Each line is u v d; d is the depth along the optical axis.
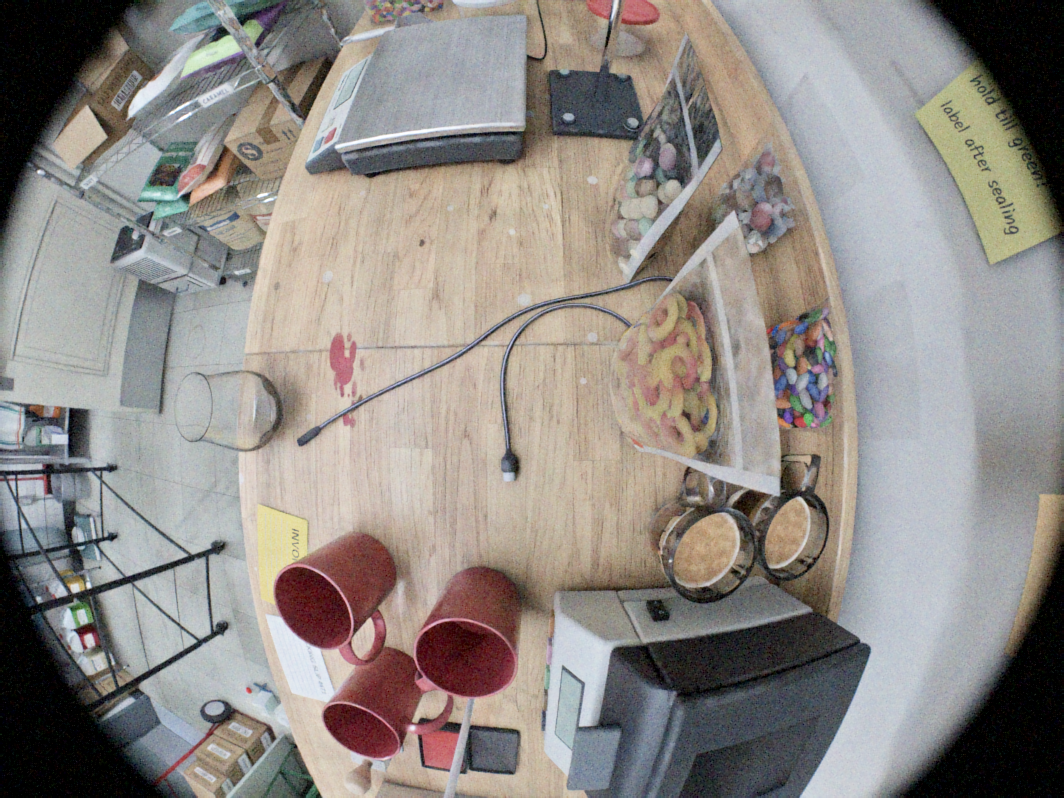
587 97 0.354
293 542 0.304
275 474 0.315
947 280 0.141
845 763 0.129
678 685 0.151
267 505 0.311
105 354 0.852
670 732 0.132
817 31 0.179
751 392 0.139
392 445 0.319
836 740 0.157
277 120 0.528
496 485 0.314
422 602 0.300
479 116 0.281
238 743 0.794
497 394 0.324
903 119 0.136
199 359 1.233
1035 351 0.072
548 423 0.321
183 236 0.950
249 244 1.089
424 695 0.286
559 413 0.321
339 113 0.316
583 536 0.308
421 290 0.336
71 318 0.647
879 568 0.195
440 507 0.312
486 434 0.320
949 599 0.113
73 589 0.797
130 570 1.090
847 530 0.222
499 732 0.272
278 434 0.320
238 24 0.249
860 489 0.238
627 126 0.348
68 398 0.649
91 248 0.694
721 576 0.237
